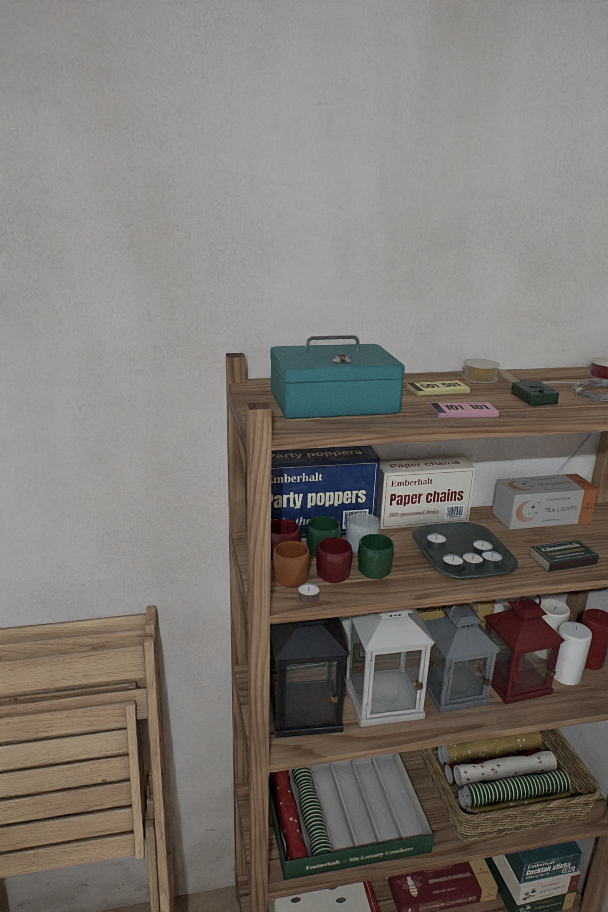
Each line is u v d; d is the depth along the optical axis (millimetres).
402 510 1438
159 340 1281
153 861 1451
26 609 1437
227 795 1763
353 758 1331
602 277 1425
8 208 1144
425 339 1394
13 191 1136
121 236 1198
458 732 1382
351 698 1445
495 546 1374
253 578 1122
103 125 1127
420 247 1319
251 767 1282
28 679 1366
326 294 1315
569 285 1416
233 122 1167
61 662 1377
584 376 1403
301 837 1512
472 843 1553
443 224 1311
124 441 1342
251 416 1013
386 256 1311
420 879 1779
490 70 1222
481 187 1299
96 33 1077
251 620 1153
